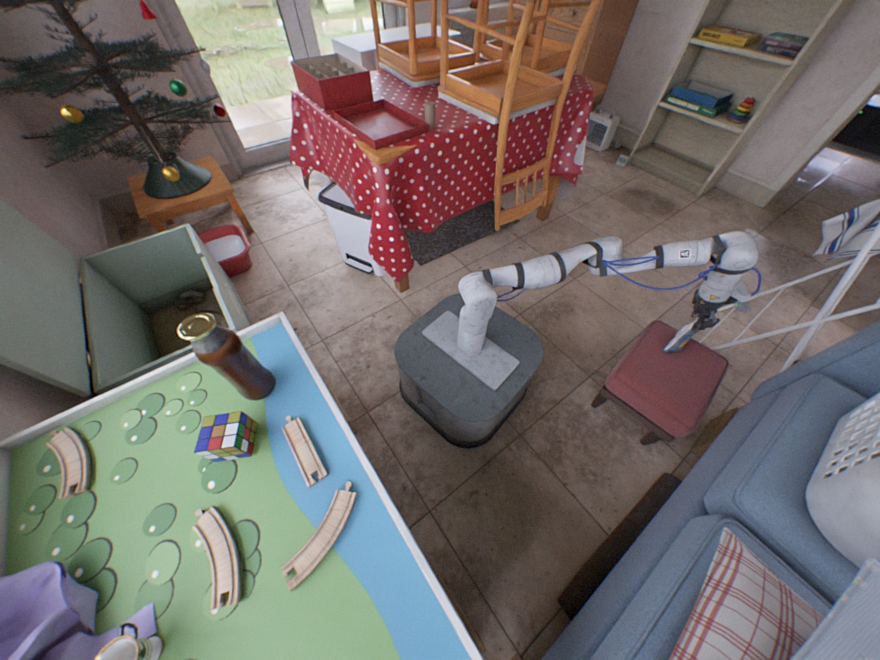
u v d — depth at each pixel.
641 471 1.187
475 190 1.448
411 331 1.185
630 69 2.508
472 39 2.617
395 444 1.228
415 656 0.478
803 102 1.905
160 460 0.636
